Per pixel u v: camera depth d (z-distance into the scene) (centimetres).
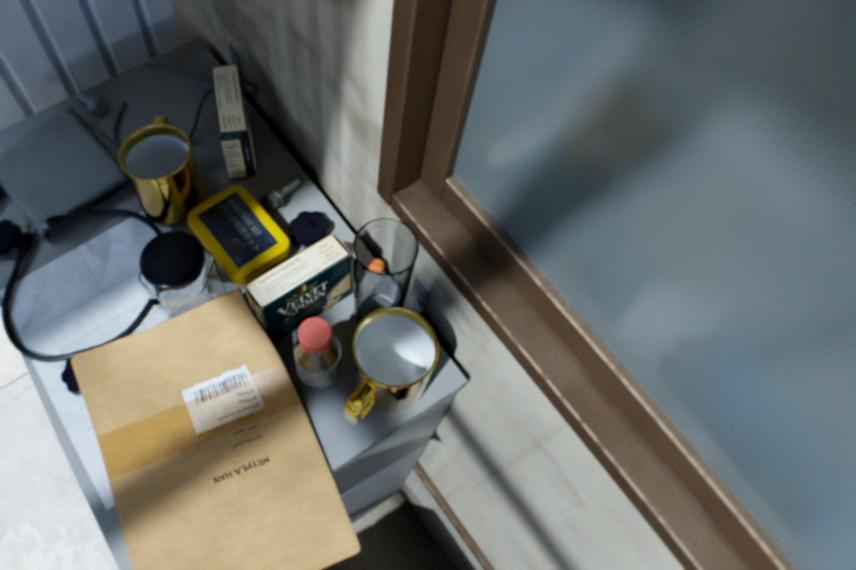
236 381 64.4
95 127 80.9
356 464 70.1
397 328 63.2
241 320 62.9
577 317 49.7
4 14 81.9
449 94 47.9
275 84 73.5
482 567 105.0
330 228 72.6
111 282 70.6
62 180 75.6
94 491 60.4
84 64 95.8
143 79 84.7
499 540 91.5
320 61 58.8
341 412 64.0
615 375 48.0
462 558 118.6
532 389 55.6
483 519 93.3
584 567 66.6
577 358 52.2
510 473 72.1
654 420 46.3
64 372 64.5
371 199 66.0
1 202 75.7
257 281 60.7
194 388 64.5
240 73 82.8
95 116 81.8
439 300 64.0
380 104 52.7
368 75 51.8
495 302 54.5
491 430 70.3
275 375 64.0
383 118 52.7
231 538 58.2
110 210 74.1
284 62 67.1
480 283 55.4
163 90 83.7
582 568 67.3
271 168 77.7
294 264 61.6
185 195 70.2
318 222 72.6
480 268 56.0
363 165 63.0
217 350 64.4
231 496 59.8
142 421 63.0
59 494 141.0
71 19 88.5
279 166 77.9
